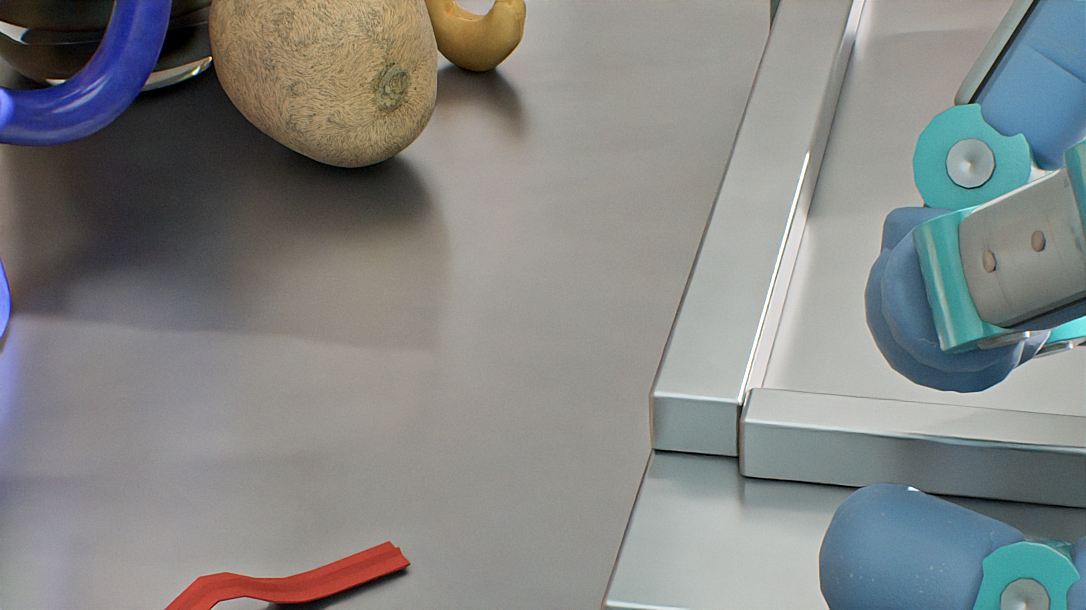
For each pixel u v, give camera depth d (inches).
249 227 19.37
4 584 15.77
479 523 16.12
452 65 21.54
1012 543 10.79
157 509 16.38
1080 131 10.90
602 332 17.93
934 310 10.53
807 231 14.40
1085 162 9.46
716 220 13.84
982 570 10.82
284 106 19.28
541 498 16.32
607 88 21.06
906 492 11.13
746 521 12.16
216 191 19.87
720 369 12.62
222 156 20.35
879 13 16.76
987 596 10.81
